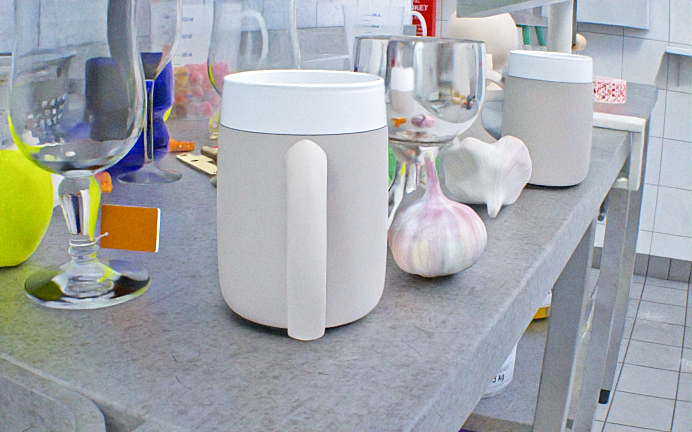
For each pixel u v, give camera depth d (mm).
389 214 482
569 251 579
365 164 340
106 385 296
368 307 364
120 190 609
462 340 350
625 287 1914
